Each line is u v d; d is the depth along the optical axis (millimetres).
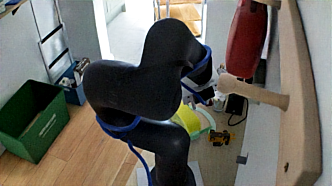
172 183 660
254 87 283
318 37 246
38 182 1740
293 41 302
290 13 357
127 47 3024
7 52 1838
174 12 3102
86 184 1747
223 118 992
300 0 365
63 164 1869
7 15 1743
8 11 1575
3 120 1871
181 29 407
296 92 244
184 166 634
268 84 675
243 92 284
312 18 279
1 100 1866
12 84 1961
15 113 1996
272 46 727
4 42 1783
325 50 216
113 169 1844
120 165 1869
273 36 736
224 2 1819
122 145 2005
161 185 685
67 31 2478
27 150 1709
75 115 2248
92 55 2575
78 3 2224
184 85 674
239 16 706
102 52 2528
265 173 416
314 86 234
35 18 1883
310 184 174
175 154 576
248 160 770
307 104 216
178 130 576
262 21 686
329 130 173
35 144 1789
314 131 193
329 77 195
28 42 2048
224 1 1814
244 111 1015
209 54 521
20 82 2051
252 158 675
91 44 2487
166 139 568
